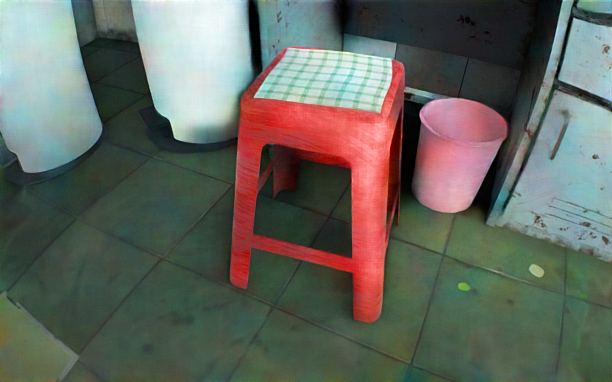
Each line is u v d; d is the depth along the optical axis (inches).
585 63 26.06
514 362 29.35
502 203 38.02
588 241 35.15
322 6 46.99
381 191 25.35
